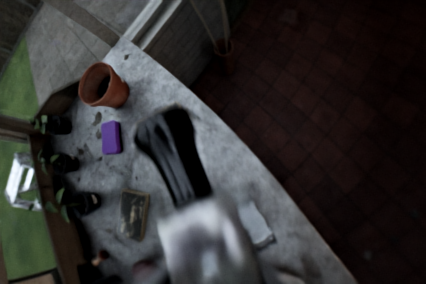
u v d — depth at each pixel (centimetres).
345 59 29.1
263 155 60.7
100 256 33.6
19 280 29.2
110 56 63.0
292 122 51.8
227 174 23.9
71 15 56.0
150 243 28.9
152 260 26.2
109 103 47.3
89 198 42.0
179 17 69.5
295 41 56.6
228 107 87.1
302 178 38.0
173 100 39.2
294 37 57.2
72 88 67.4
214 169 26.3
